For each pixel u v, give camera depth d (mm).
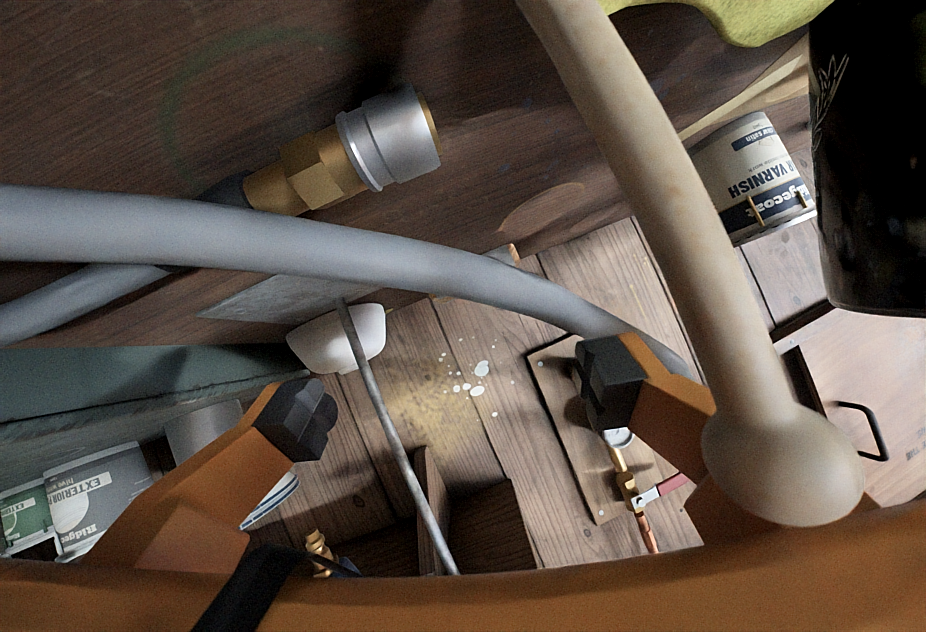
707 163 208
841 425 387
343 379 405
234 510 55
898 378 394
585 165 176
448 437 399
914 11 63
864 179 82
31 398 122
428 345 411
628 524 389
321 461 394
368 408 402
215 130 63
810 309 420
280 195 75
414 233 178
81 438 161
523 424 402
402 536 348
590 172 191
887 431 386
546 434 401
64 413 131
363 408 402
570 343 400
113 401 157
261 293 158
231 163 74
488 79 84
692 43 97
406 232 172
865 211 83
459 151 116
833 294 107
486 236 243
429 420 401
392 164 74
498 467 396
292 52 55
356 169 72
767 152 184
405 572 278
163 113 54
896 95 69
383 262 63
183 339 175
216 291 138
